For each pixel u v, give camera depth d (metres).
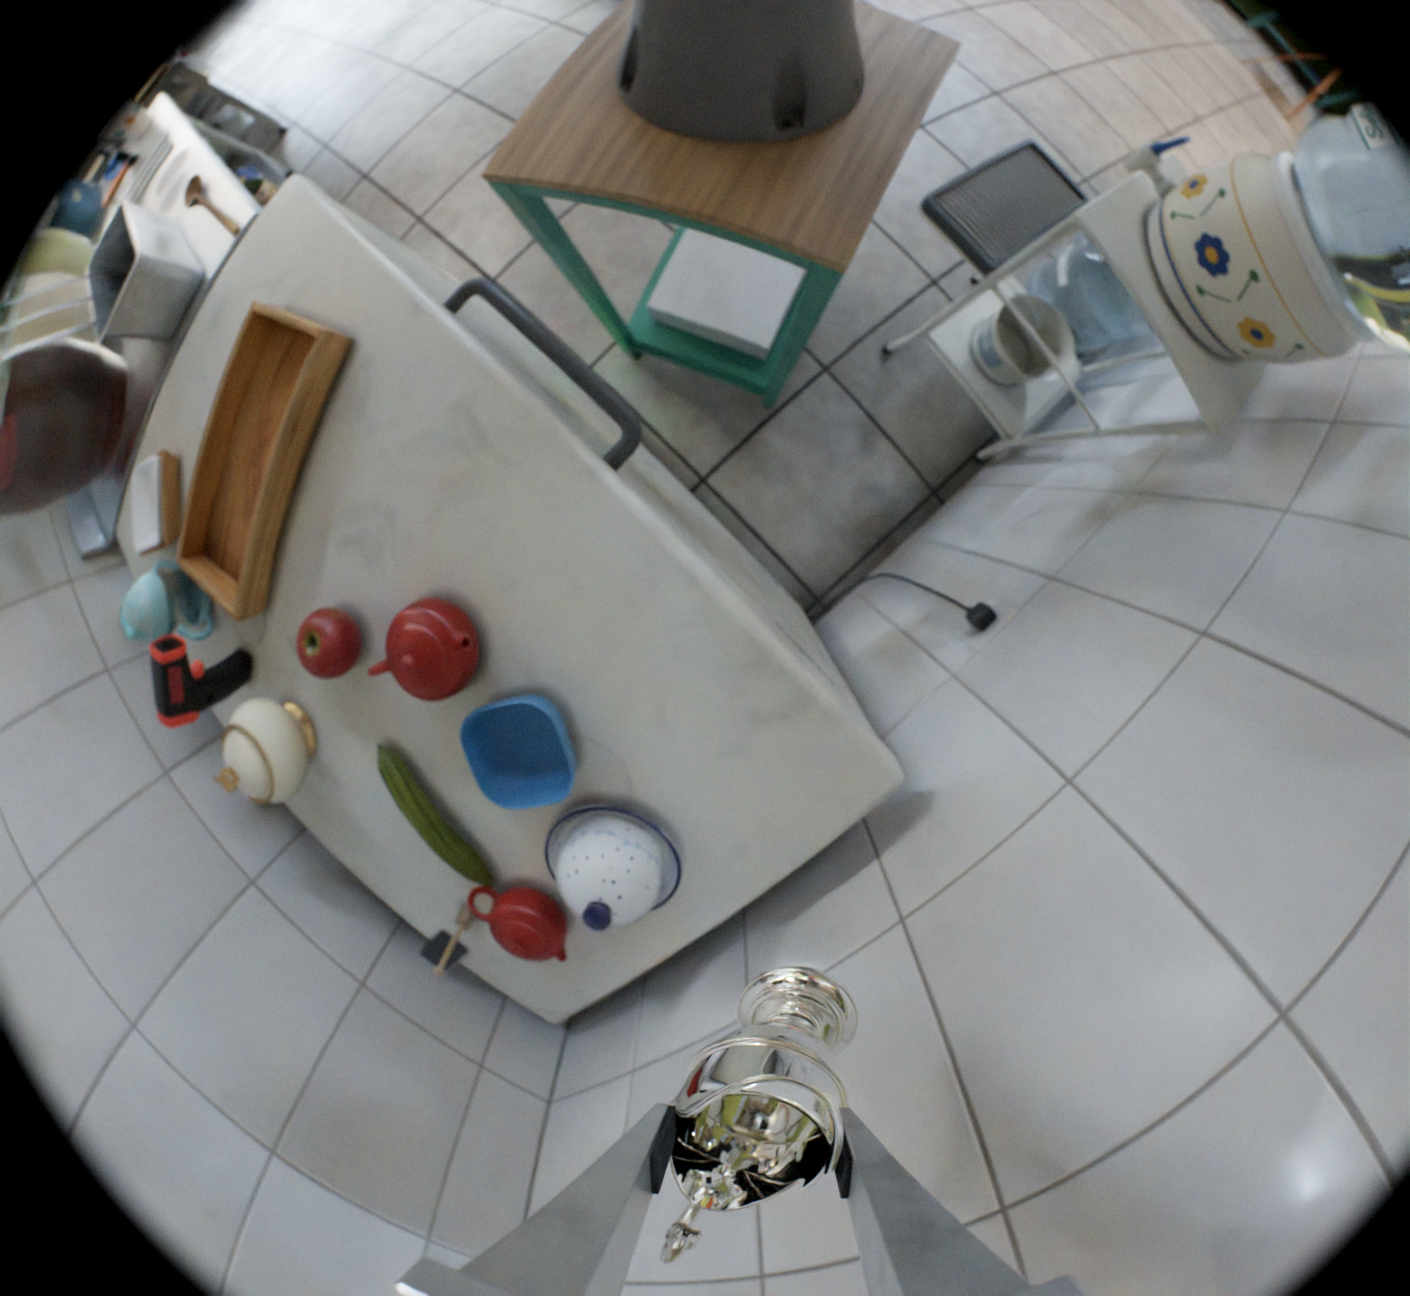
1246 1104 0.116
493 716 0.464
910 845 0.530
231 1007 0.299
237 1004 0.309
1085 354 1.142
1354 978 0.106
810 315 0.512
